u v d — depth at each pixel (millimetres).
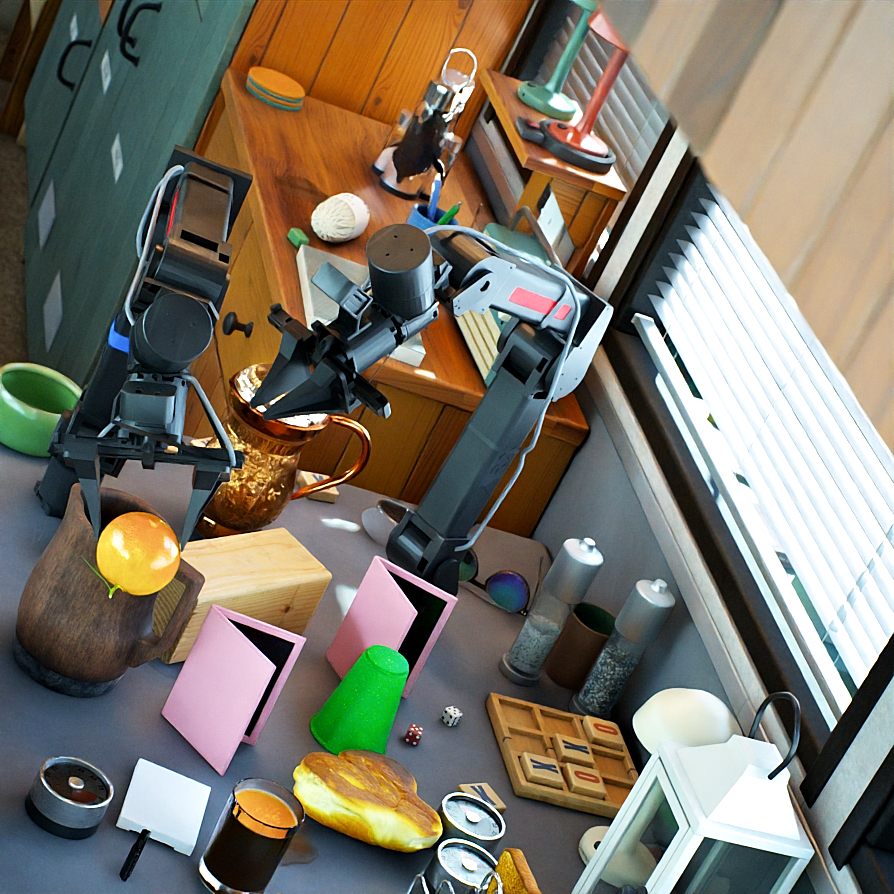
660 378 3012
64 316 4215
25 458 2677
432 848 2368
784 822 2249
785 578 2567
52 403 2763
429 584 2538
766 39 734
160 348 2094
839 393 2537
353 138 3609
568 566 2660
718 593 2624
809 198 678
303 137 3517
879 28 668
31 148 5085
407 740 2515
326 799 2271
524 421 2593
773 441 2682
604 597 2878
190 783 2264
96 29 4766
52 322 4266
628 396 2986
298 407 2290
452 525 2622
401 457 3031
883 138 648
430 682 2644
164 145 3853
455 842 2324
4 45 5929
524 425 2598
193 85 3783
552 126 3179
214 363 3264
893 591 2357
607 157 3193
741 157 727
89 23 4864
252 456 2626
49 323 4303
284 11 3644
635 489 2875
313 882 2237
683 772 2270
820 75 697
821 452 2541
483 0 3693
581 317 2543
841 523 2455
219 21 3743
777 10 736
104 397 2512
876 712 2260
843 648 2396
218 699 2312
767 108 720
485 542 2996
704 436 2815
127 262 3857
